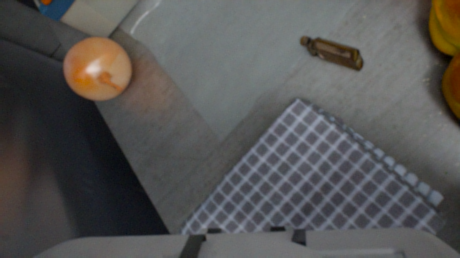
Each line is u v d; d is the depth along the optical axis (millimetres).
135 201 519
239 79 403
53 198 406
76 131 538
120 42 501
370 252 169
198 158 407
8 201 358
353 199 267
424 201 252
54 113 530
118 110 478
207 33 436
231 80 407
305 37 331
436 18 298
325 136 282
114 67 424
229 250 95
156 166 432
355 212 264
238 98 399
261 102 385
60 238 372
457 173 293
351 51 307
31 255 333
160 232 508
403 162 312
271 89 383
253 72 396
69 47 550
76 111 580
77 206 425
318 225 271
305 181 286
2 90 479
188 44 445
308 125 282
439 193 280
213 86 416
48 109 526
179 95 437
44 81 574
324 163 284
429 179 301
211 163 398
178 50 450
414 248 167
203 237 105
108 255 144
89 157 514
